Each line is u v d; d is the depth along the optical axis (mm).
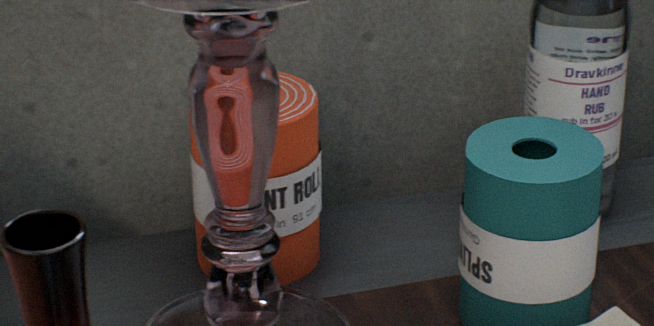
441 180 1038
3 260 920
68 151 948
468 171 807
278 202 864
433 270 908
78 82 927
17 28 900
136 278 902
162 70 939
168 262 917
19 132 932
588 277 829
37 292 589
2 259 921
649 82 1048
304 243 892
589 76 895
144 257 922
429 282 895
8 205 955
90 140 949
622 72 907
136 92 942
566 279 814
